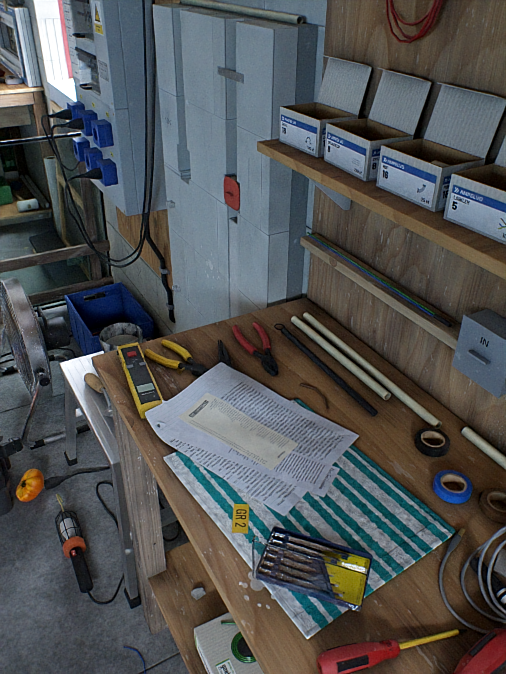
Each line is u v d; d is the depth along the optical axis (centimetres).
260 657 67.1
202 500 85.3
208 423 99.1
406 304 101.2
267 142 108.1
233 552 78.6
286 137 106.6
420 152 89.7
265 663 66.4
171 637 157.1
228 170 138.6
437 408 103.7
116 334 185.0
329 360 115.5
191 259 173.2
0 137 492.2
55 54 321.8
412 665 66.4
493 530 82.0
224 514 83.2
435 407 103.9
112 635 157.4
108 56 170.9
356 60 101.8
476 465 92.3
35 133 399.0
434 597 73.4
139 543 137.2
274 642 68.4
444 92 85.4
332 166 96.5
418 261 101.2
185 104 148.7
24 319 200.9
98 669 149.9
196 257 169.3
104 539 182.8
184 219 169.8
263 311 130.9
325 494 86.4
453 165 77.8
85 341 251.5
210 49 129.7
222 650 123.8
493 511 82.9
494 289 88.4
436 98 88.7
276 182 123.1
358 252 115.3
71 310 259.4
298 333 123.5
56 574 172.5
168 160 168.9
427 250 98.6
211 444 94.8
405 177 82.9
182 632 133.4
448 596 73.5
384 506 84.7
